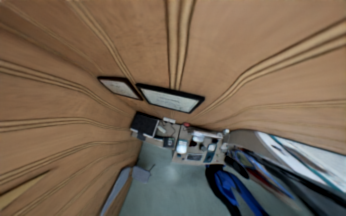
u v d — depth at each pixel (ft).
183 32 0.313
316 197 2.914
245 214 3.500
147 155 5.275
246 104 0.664
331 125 0.710
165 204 3.545
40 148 0.881
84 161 1.257
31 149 0.855
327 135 0.911
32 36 0.681
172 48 0.474
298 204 3.777
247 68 0.334
